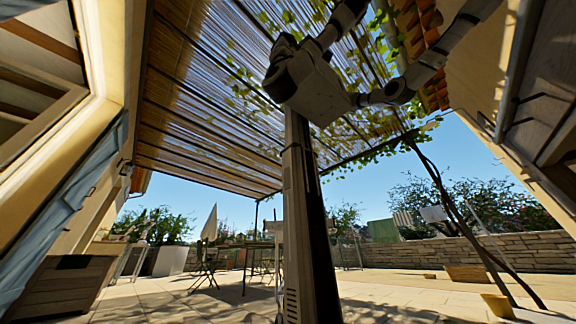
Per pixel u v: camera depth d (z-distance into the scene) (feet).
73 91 5.033
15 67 4.429
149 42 5.428
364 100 2.376
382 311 4.915
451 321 3.995
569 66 0.832
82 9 3.624
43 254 4.777
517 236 13.944
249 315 4.845
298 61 1.370
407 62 6.650
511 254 13.880
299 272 1.343
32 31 4.796
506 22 3.139
